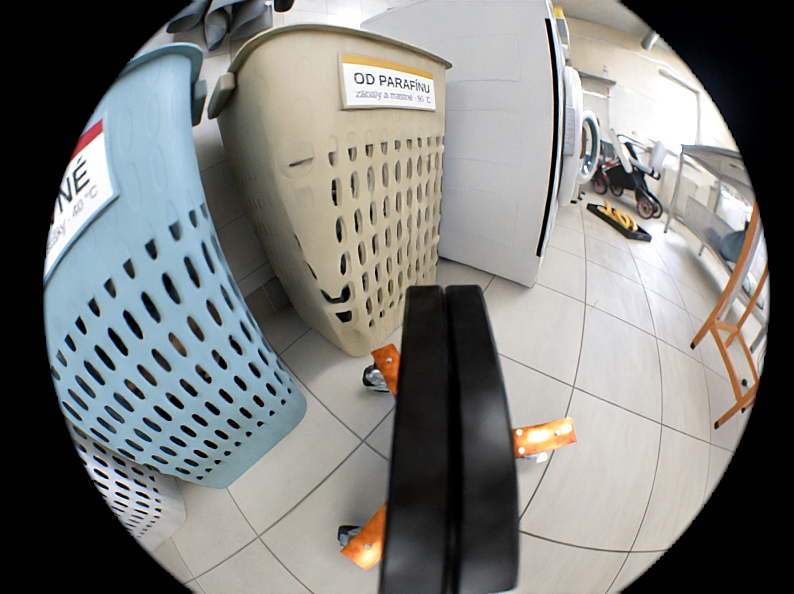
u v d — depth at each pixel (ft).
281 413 1.008
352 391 1.361
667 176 4.174
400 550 0.238
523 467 0.873
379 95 0.705
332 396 1.334
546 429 0.767
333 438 1.114
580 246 2.554
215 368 0.626
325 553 0.554
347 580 0.429
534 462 0.878
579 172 2.575
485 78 1.033
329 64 0.477
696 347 0.923
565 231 2.917
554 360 1.361
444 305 0.774
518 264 1.851
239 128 0.644
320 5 0.673
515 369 1.367
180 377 0.492
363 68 0.573
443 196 1.934
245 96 0.479
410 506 0.318
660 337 1.220
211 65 0.515
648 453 0.589
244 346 0.736
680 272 1.922
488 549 0.217
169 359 0.447
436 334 0.664
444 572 0.189
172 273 0.411
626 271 2.055
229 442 0.735
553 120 0.974
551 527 0.544
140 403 0.324
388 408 1.261
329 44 0.413
